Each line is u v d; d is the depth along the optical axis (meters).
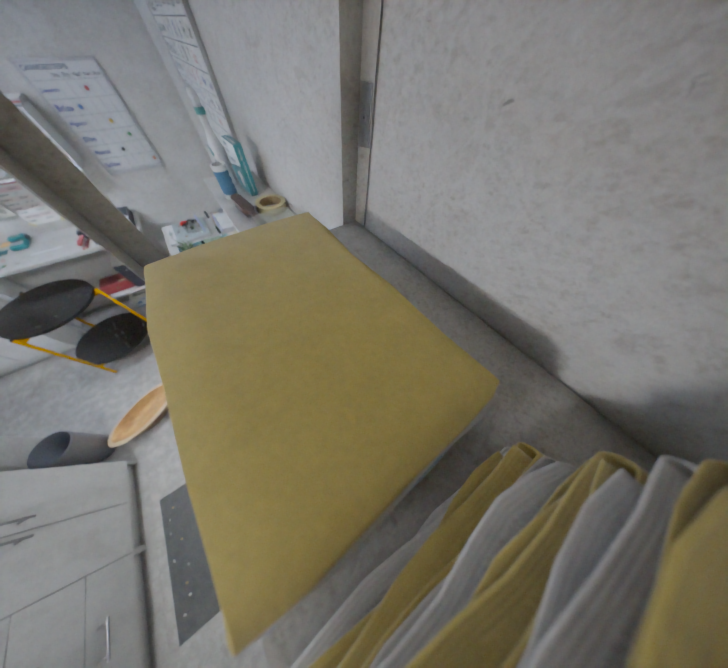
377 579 0.136
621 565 0.070
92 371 1.837
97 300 2.175
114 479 1.261
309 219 0.284
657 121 0.115
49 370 1.837
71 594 0.879
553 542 0.095
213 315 0.189
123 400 1.702
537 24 0.132
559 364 0.224
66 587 0.877
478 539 0.113
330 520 0.112
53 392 1.730
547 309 0.207
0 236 1.536
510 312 0.241
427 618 0.098
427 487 0.175
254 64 0.440
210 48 0.597
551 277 0.191
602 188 0.142
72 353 1.932
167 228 1.490
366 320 0.188
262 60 0.407
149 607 1.109
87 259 1.897
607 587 0.068
